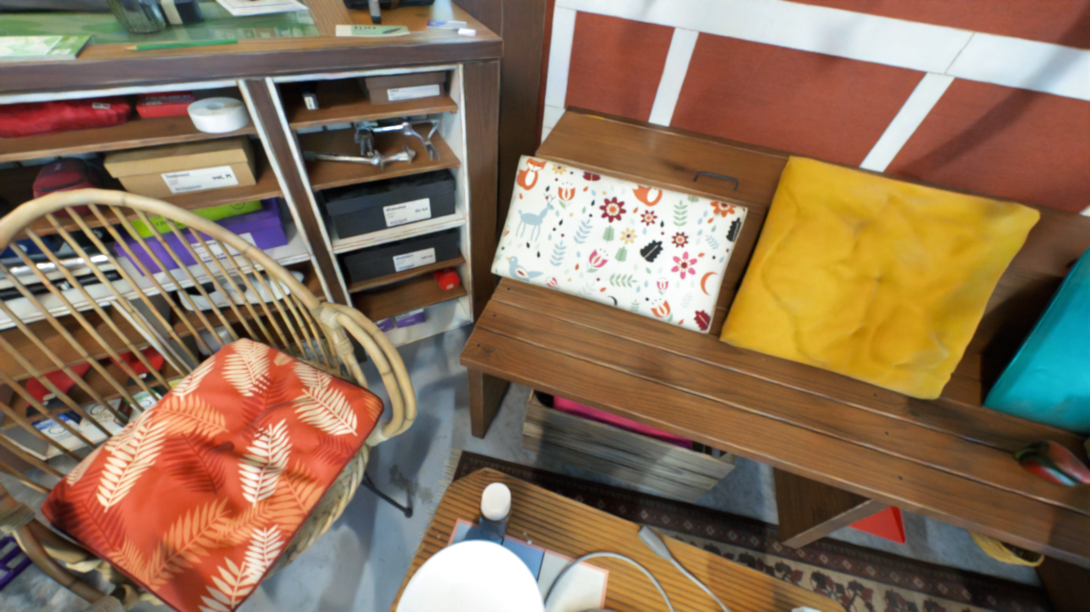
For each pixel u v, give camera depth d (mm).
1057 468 806
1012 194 1128
